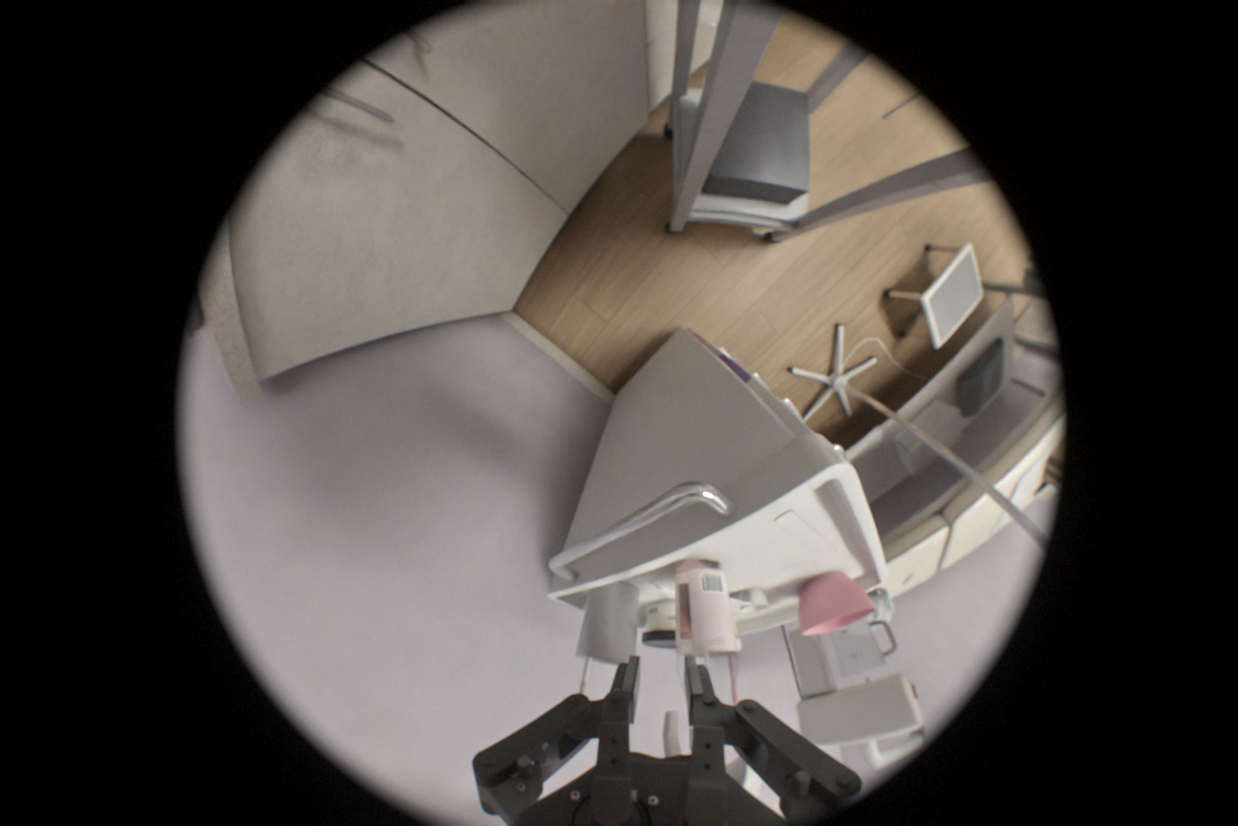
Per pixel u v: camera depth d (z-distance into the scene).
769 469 0.138
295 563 0.111
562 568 0.234
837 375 0.741
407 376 0.370
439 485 0.308
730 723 0.052
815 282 0.629
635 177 0.555
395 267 0.251
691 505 0.182
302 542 0.127
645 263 0.709
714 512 0.155
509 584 0.287
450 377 0.453
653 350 0.871
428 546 0.244
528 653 0.232
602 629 0.201
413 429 0.326
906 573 0.406
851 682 0.468
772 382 0.858
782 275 0.646
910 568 0.389
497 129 0.195
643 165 0.530
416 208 0.208
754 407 0.195
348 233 0.147
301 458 0.166
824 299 0.650
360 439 0.247
